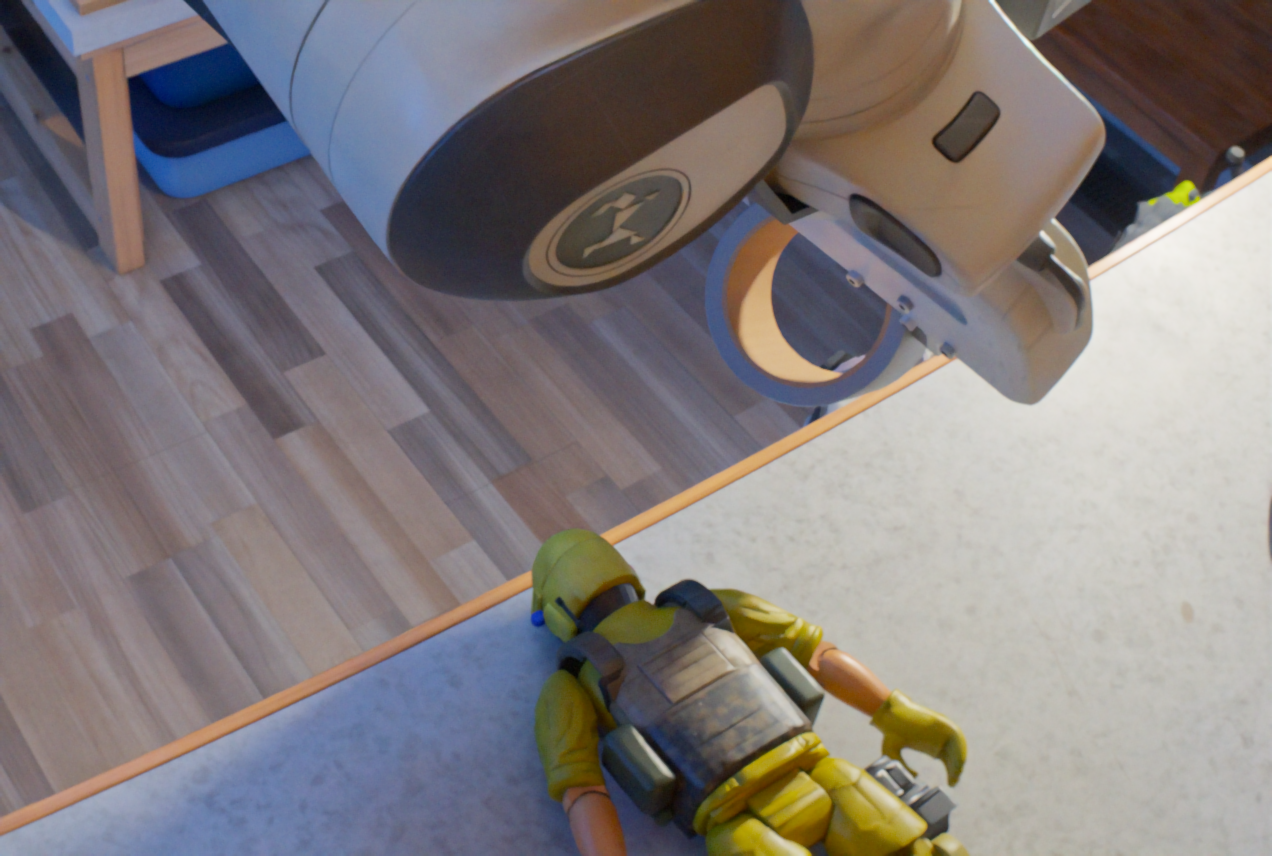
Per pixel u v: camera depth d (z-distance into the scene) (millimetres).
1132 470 688
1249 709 595
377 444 1978
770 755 538
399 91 373
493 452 1974
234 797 572
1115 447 698
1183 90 1899
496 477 1946
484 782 580
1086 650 620
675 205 397
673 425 2010
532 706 604
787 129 400
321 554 1859
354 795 574
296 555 1856
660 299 2165
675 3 367
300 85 400
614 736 548
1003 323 489
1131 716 596
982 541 661
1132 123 1932
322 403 2022
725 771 534
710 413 2025
